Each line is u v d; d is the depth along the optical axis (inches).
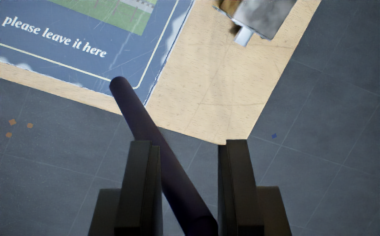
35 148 53.44
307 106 61.03
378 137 66.10
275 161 62.95
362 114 63.86
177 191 5.73
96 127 54.43
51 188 55.80
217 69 20.41
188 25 19.34
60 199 56.65
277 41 20.67
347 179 67.48
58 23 16.67
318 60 58.90
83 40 17.12
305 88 59.93
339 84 61.07
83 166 55.83
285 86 59.05
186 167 59.64
